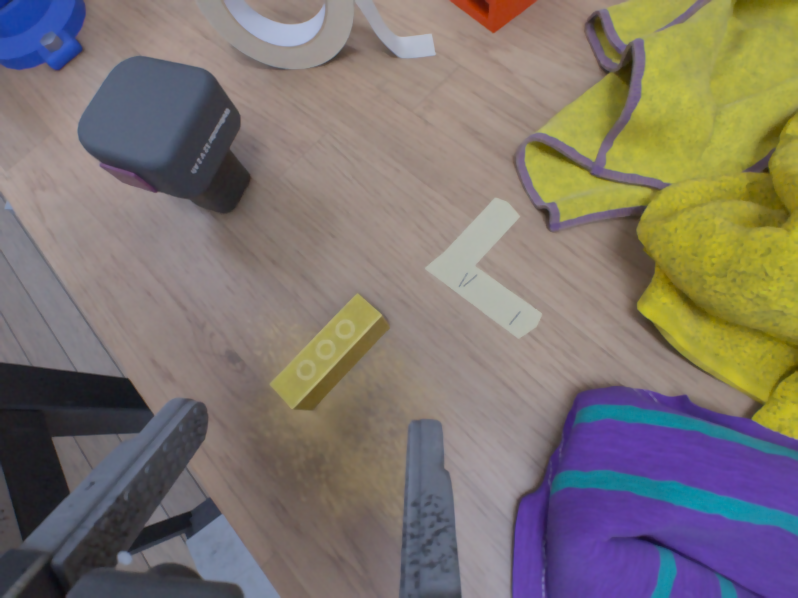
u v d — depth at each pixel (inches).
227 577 28.38
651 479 5.43
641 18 8.69
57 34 12.12
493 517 6.82
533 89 9.18
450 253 8.34
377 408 7.68
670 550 5.61
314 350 7.07
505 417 7.25
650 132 7.68
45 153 11.27
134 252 9.73
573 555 5.41
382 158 9.32
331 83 10.25
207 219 9.66
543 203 8.15
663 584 5.29
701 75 7.51
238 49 10.10
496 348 7.63
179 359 8.69
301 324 8.45
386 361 7.91
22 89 12.26
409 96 9.72
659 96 7.28
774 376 6.59
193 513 34.51
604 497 5.44
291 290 8.72
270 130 10.14
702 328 6.86
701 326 6.87
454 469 7.14
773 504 4.99
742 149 7.73
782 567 5.42
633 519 5.19
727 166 7.77
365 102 9.89
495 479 6.98
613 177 7.94
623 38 8.61
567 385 7.23
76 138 11.23
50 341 51.95
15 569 3.12
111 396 11.55
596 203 7.74
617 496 5.40
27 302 54.43
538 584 6.34
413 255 8.48
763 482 5.08
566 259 7.91
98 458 46.12
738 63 8.23
